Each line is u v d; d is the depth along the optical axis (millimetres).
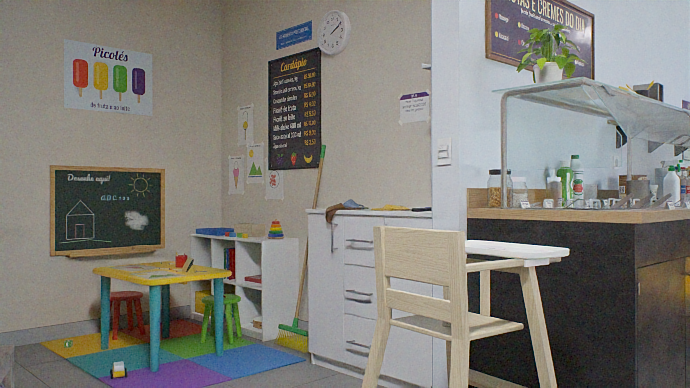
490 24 2625
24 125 3693
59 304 3835
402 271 1771
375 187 3446
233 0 4568
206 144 4601
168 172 4375
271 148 4194
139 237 4203
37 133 3746
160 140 4332
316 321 3208
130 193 4157
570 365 2166
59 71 3840
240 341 3733
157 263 3791
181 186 4449
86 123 3959
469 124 2525
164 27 4357
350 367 3057
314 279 3221
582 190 3013
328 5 3752
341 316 3061
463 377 1559
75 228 3894
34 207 3732
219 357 3366
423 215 2647
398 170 3315
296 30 3985
